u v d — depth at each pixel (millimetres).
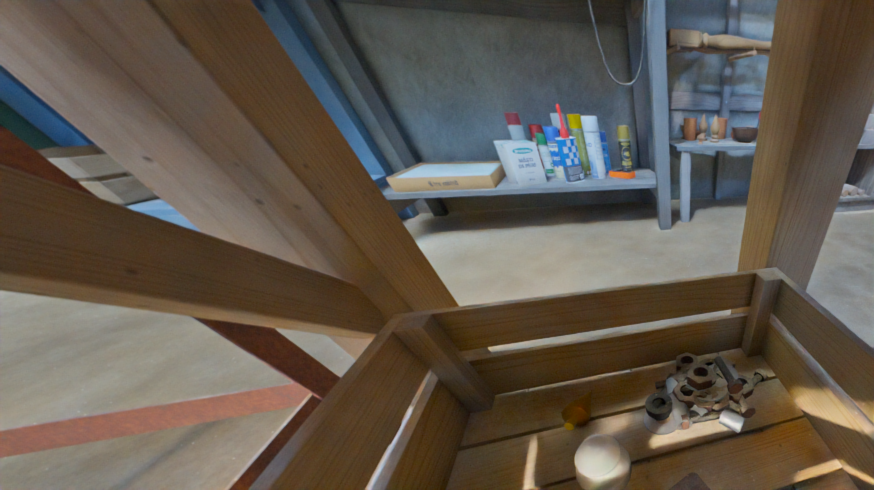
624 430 304
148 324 779
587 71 1369
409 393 234
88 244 117
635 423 310
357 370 196
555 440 293
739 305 350
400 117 1295
